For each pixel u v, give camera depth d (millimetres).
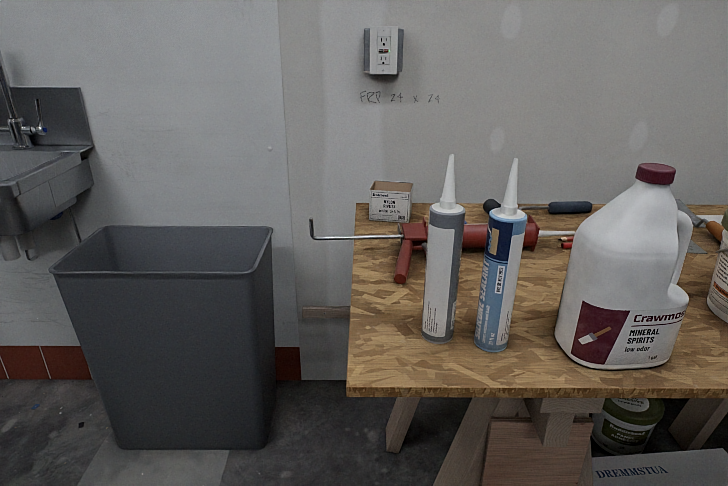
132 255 1454
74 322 1238
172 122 1351
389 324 787
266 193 1440
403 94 1323
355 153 1392
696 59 1285
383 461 1423
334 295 1592
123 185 1429
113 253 1447
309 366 1716
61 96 1309
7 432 1513
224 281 1181
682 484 1097
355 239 1089
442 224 657
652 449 1468
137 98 1324
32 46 1268
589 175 1420
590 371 684
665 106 1337
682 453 1175
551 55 1281
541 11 1236
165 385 1335
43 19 1240
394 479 1367
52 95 1308
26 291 1582
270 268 1419
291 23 1248
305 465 1408
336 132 1366
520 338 754
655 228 609
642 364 682
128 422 1401
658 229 609
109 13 1235
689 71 1298
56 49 1271
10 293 1585
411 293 876
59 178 1262
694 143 1380
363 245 1060
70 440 1486
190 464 1409
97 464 1407
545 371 684
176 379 1325
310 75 1302
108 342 1267
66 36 1257
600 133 1368
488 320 702
